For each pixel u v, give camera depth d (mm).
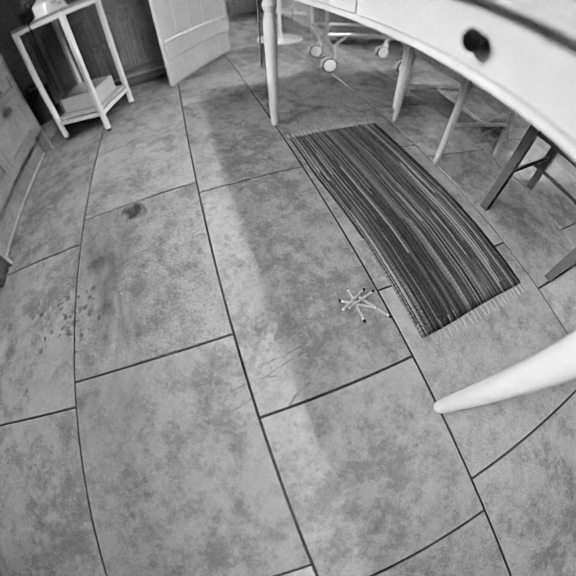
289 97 1511
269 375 719
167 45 1431
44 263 915
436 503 539
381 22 405
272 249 925
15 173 996
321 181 1087
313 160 1157
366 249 924
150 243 947
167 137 1313
